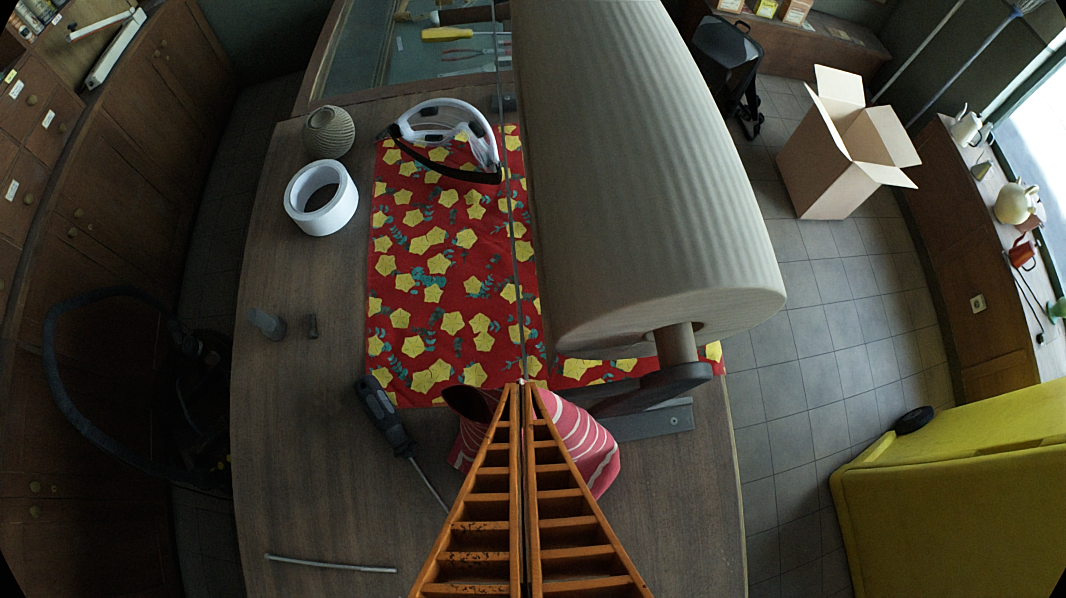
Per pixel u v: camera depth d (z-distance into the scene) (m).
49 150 0.678
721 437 0.466
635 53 0.239
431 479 0.446
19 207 0.583
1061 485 0.348
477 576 0.106
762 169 1.738
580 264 0.218
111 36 0.988
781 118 1.871
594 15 0.258
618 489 0.446
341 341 0.498
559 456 0.135
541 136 0.264
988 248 1.137
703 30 1.481
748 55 1.425
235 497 0.418
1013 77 0.942
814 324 1.484
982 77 1.133
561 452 0.132
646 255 0.196
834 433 1.330
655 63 0.237
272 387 0.474
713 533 0.425
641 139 0.216
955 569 0.613
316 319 0.507
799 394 1.387
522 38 0.309
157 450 1.121
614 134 0.222
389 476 0.445
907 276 1.577
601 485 0.431
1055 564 0.322
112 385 0.946
